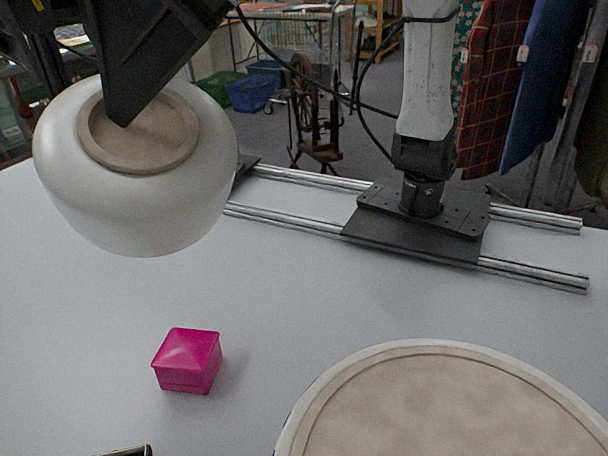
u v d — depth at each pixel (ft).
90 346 1.687
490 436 1.124
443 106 1.811
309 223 2.258
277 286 1.947
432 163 1.918
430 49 1.635
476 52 4.746
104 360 1.627
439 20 1.551
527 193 6.783
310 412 1.187
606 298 1.817
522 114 4.878
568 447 1.093
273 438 1.350
